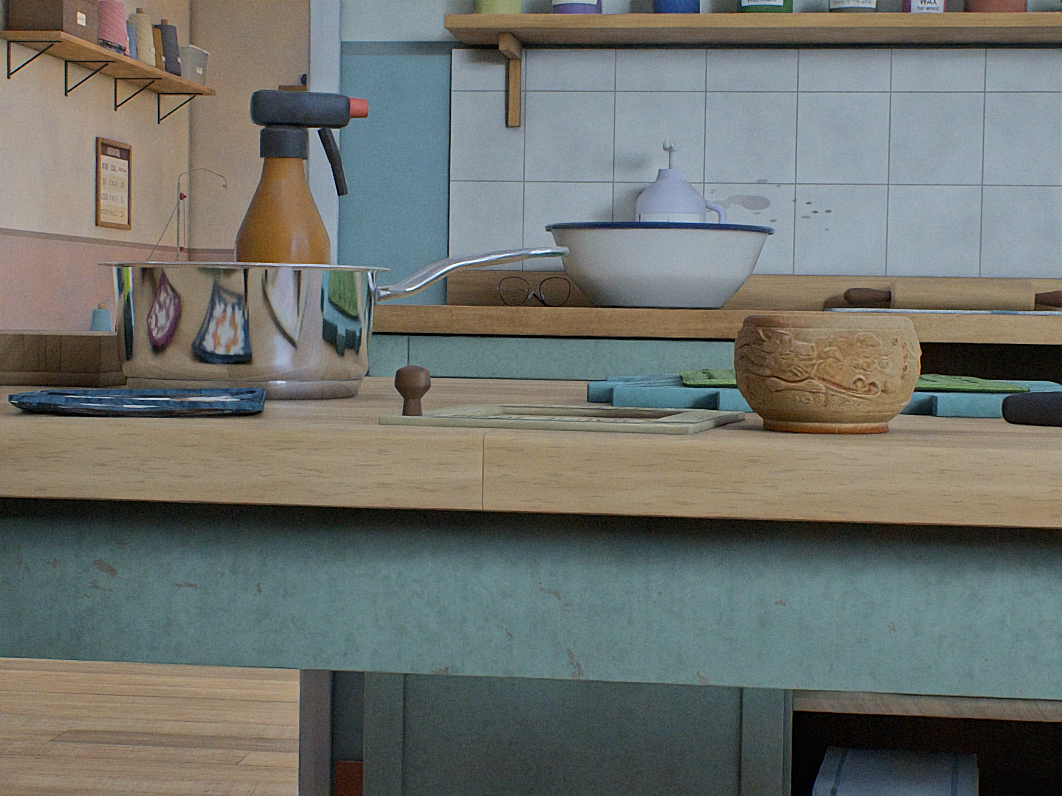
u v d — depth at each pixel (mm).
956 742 3311
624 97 3346
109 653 986
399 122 3407
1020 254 3273
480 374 2739
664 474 887
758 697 2708
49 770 3872
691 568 947
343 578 969
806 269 3319
